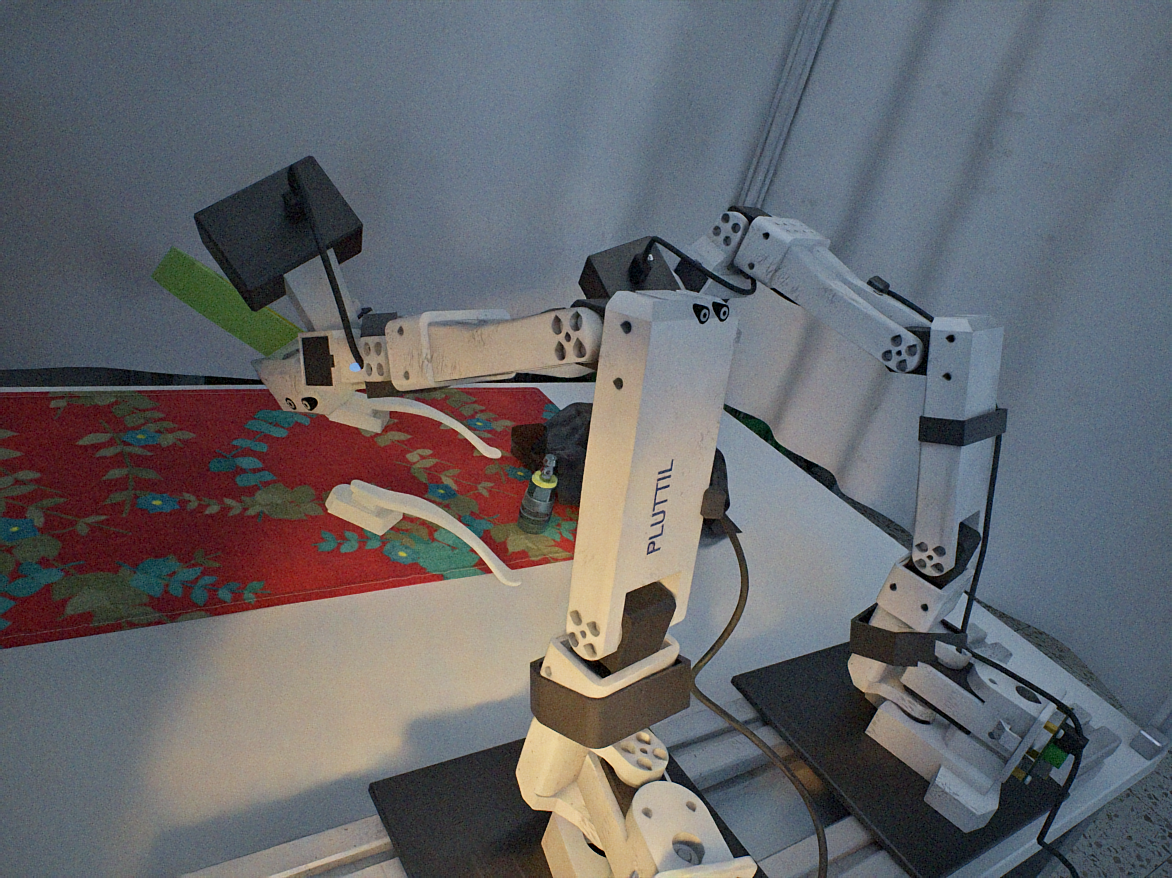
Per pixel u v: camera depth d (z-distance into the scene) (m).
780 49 0.958
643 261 0.498
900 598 0.497
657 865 0.316
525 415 0.900
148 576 0.542
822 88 0.952
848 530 0.877
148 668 0.481
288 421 0.757
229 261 0.408
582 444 0.844
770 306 1.035
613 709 0.343
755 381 1.069
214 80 0.677
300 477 0.686
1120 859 1.651
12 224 0.654
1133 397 0.720
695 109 0.947
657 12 0.849
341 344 0.423
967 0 0.807
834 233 0.975
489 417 0.873
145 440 0.671
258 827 0.416
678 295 0.320
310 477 0.690
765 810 0.516
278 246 0.416
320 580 0.585
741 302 1.057
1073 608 0.784
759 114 0.988
